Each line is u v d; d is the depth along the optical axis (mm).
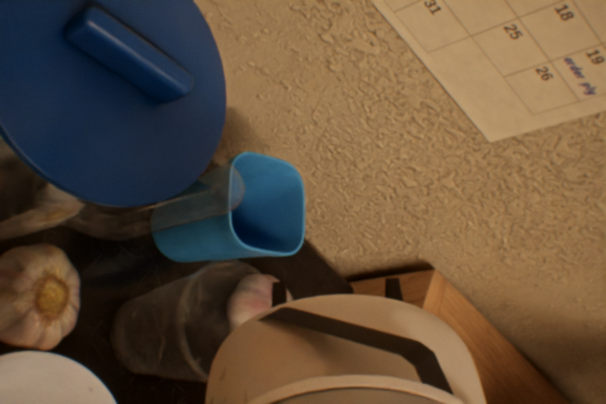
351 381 179
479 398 212
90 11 309
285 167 553
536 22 479
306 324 213
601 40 473
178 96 336
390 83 567
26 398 480
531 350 785
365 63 560
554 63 498
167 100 340
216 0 562
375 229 715
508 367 751
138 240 578
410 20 511
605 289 668
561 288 688
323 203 711
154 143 341
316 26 549
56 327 451
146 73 326
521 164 586
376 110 593
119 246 566
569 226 621
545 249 654
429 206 662
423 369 184
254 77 611
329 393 177
